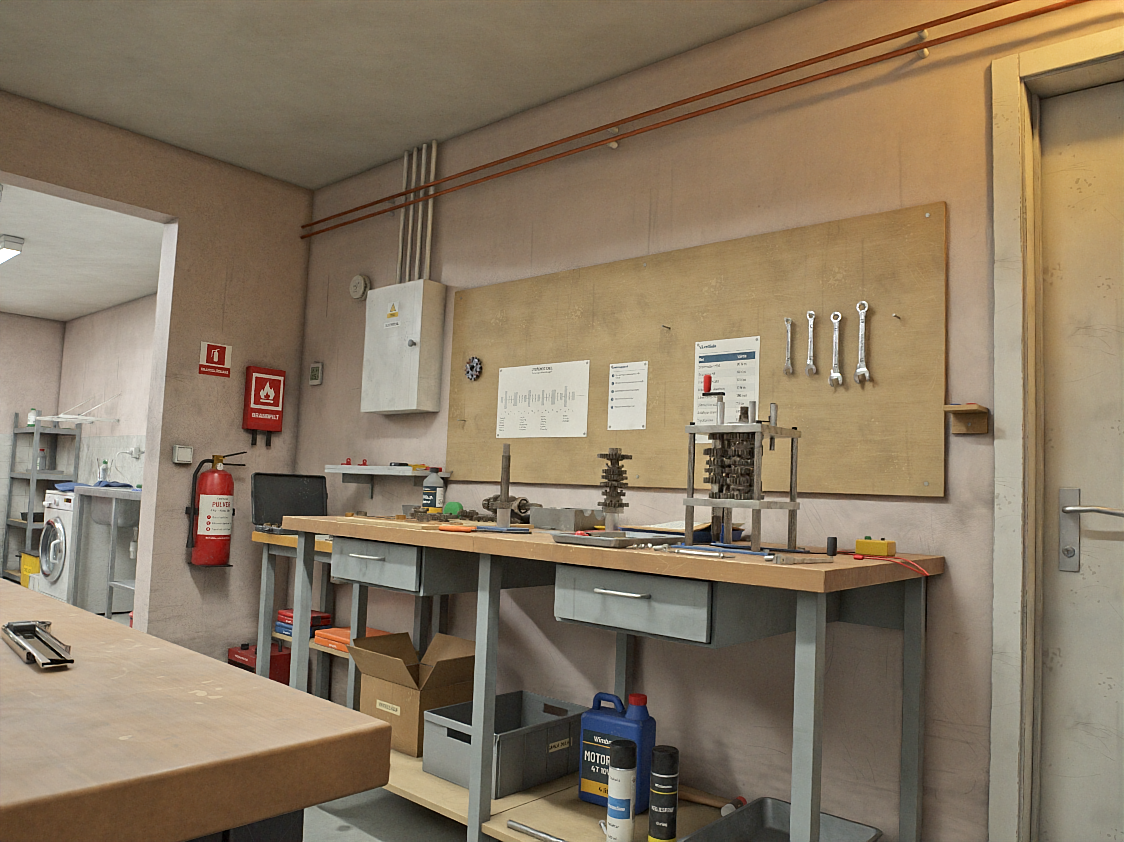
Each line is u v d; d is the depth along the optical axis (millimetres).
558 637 2715
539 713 2605
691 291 2464
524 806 2123
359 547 2377
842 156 2200
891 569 1680
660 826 1855
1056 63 1855
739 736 2258
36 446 6919
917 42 2087
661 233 2575
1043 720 1872
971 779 1864
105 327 7008
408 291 3209
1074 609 1851
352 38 2565
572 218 2829
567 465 2729
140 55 2701
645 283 2579
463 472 3061
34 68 2802
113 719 399
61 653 505
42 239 4942
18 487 7398
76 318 7524
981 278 1943
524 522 2799
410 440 3309
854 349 2118
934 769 1919
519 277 2976
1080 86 1914
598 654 2601
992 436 1899
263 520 3367
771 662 2215
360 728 407
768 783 2190
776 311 2274
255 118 3169
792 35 2327
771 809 2044
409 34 2532
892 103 2119
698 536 2098
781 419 2237
